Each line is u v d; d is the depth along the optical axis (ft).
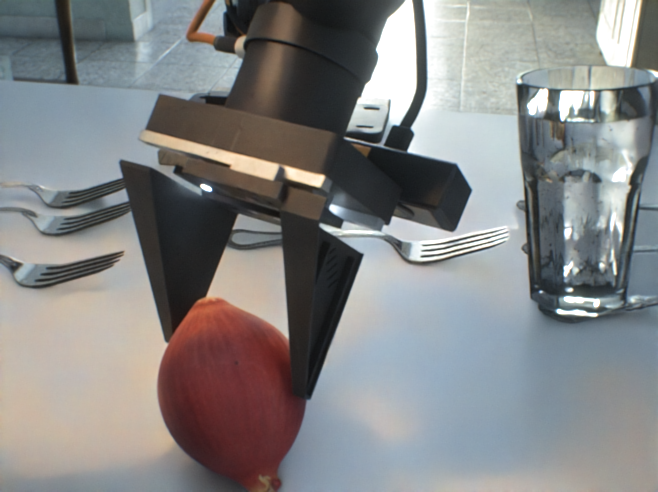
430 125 2.827
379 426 1.543
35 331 1.789
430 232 2.183
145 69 11.540
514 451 1.490
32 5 12.646
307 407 1.587
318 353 1.350
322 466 1.454
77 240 2.130
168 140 1.321
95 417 1.557
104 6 12.490
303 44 1.278
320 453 1.482
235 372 1.322
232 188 1.245
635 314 1.866
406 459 1.471
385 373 1.677
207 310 1.411
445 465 1.459
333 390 1.630
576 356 1.731
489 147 2.670
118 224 2.205
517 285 1.965
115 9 12.486
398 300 1.905
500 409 1.587
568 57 12.190
